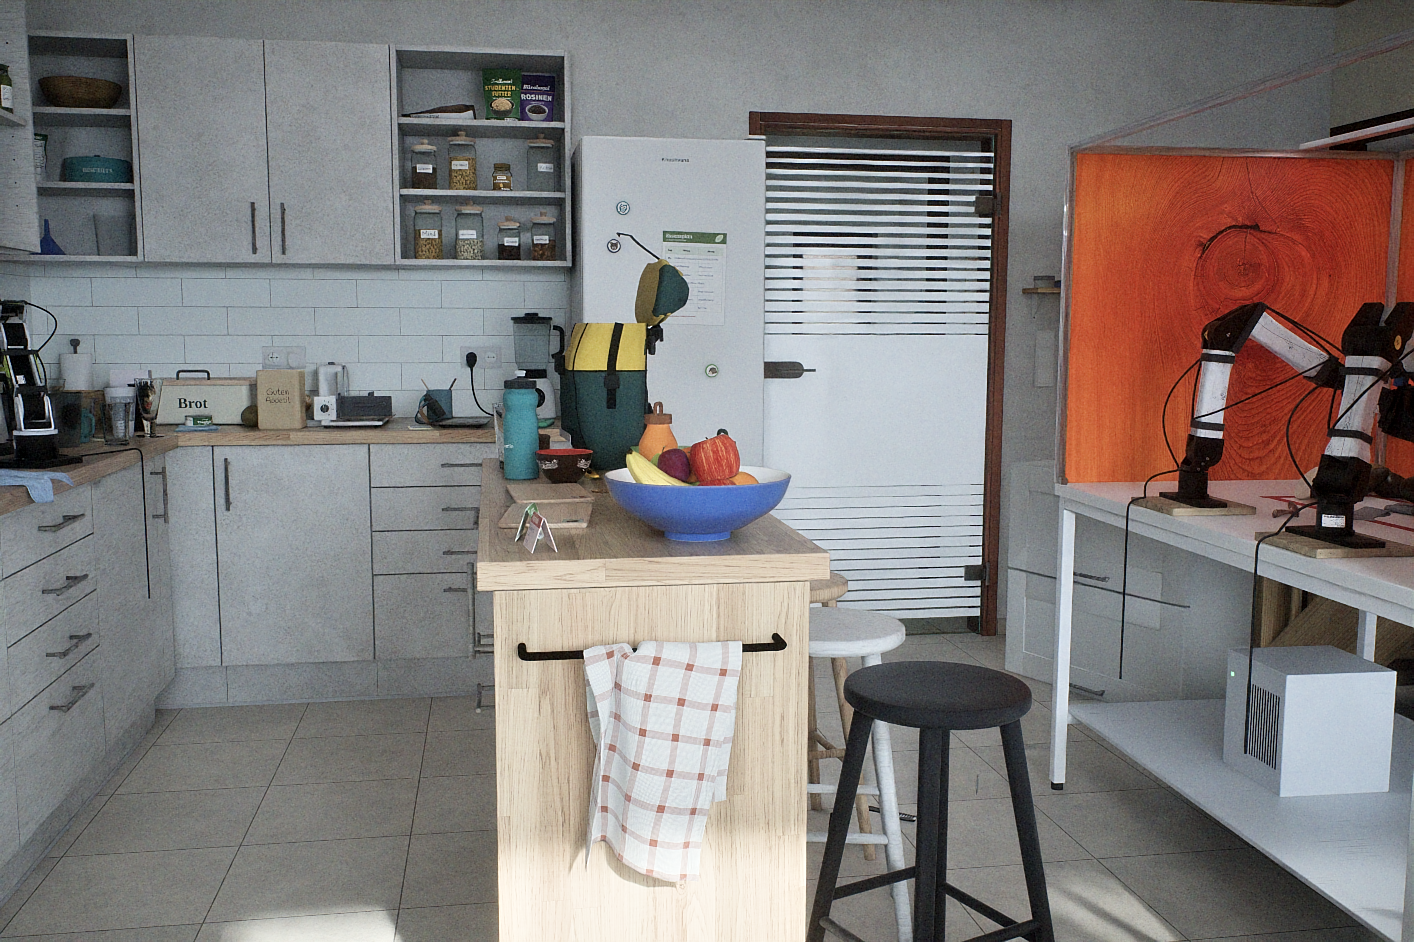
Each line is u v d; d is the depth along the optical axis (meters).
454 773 3.503
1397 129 2.955
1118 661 4.125
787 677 1.806
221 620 4.023
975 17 4.791
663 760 1.697
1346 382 2.350
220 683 4.109
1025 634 4.482
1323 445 3.415
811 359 4.855
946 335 4.934
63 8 4.265
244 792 3.356
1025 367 4.991
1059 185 4.926
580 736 1.765
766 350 4.821
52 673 2.839
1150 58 4.927
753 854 1.829
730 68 4.661
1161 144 4.976
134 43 4.011
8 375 3.022
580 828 1.781
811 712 3.163
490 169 4.529
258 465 3.986
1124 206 3.262
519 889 1.776
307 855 2.957
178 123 4.060
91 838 3.052
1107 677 4.161
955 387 4.965
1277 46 5.009
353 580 4.078
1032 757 3.647
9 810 2.576
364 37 4.436
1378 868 2.367
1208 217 3.296
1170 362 3.329
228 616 4.025
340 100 4.134
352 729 3.884
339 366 4.293
